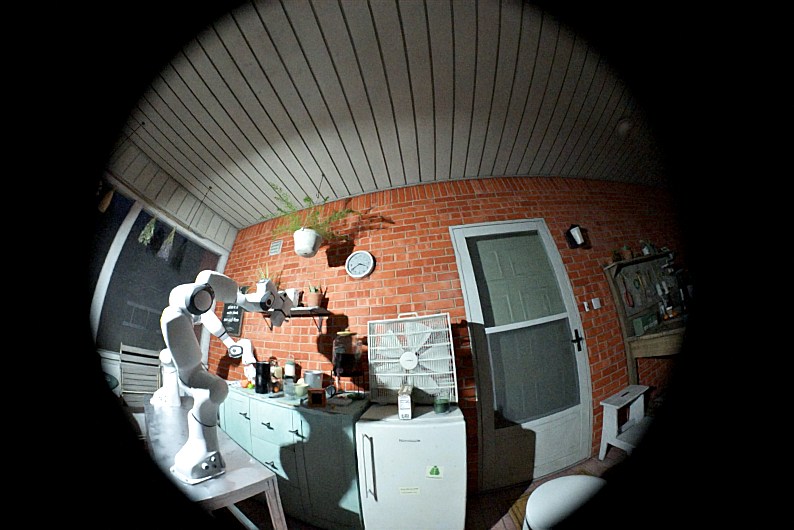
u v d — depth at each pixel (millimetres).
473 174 1633
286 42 545
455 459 512
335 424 693
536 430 784
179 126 737
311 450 651
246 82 694
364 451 587
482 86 864
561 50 452
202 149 1015
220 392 402
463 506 397
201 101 666
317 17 454
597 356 837
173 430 354
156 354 870
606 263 1049
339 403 810
